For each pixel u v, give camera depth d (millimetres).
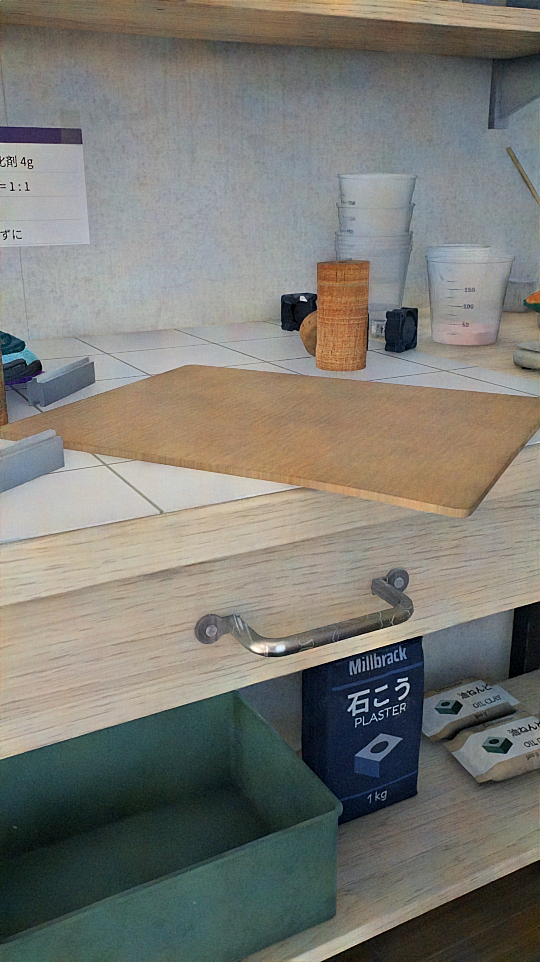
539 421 516
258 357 735
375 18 727
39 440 441
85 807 923
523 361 679
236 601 438
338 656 480
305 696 928
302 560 450
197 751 972
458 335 781
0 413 526
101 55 796
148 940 726
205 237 889
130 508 396
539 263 1106
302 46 867
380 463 442
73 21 727
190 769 974
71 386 609
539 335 834
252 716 933
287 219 926
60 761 893
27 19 719
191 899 735
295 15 706
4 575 360
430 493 406
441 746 1073
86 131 807
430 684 1224
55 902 846
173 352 759
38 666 396
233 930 768
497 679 1288
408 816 956
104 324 864
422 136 975
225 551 407
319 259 957
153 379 636
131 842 920
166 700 434
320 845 790
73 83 791
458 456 453
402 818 954
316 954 798
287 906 791
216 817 954
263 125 885
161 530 388
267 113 884
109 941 707
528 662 1229
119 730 916
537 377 658
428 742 1081
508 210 1060
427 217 1008
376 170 960
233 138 874
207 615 430
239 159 883
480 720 1093
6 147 778
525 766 1014
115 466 455
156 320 889
